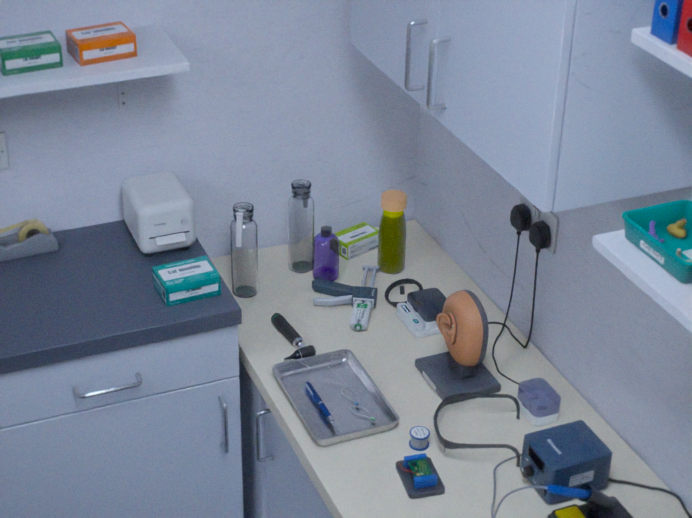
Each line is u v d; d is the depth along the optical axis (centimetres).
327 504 234.5
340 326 280.6
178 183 280.5
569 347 261.8
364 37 255.9
